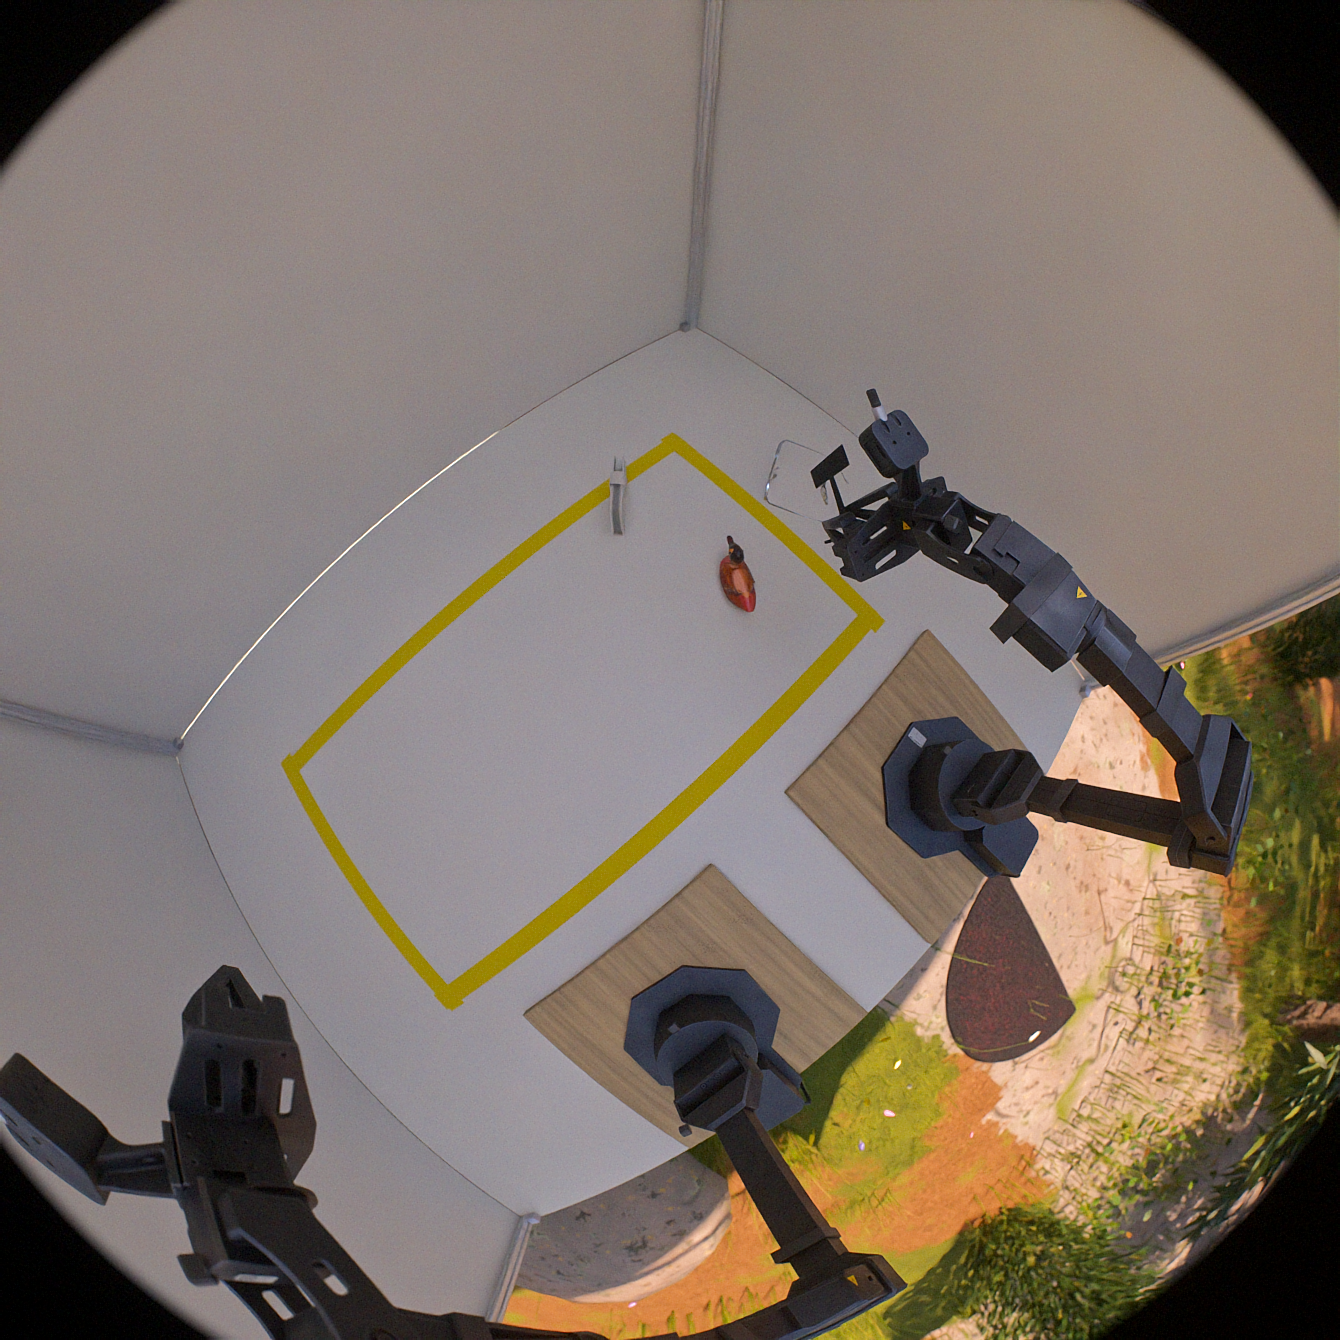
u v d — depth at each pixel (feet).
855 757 1.922
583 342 2.363
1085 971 3.643
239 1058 0.222
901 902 1.725
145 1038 0.564
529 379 2.334
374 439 1.889
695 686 2.069
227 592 1.731
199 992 0.322
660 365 2.669
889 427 1.018
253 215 0.630
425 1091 1.445
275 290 0.940
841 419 2.513
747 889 1.814
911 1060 3.554
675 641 2.128
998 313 1.246
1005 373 1.439
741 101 1.089
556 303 1.986
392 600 2.187
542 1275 1.513
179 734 1.902
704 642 2.127
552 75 0.777
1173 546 1.145
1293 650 3.352
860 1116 3.334
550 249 1.655
